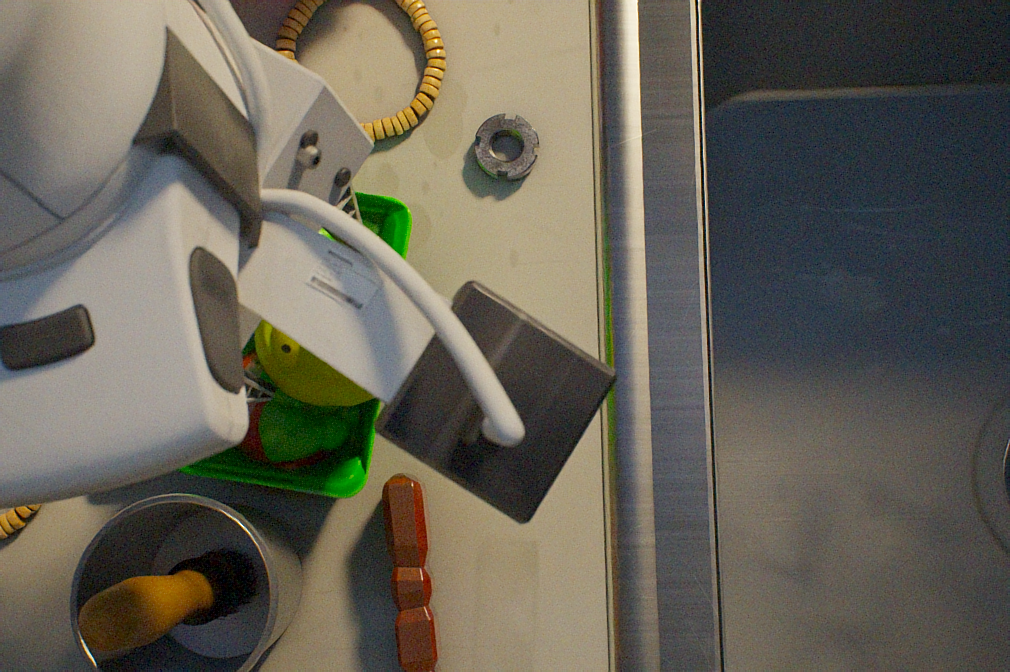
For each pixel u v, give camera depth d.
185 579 0.455
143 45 0.271
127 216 0.283
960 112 0.806
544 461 0.305
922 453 0.786
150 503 0.461
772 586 0.779
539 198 0.549
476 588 0.534
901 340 0.792
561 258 0.547
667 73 0.552
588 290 0.545
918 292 0.795
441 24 0.557
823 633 0.776
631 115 0.549
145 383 0.283
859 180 0.802
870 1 0.684
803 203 0.801
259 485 0.539
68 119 0.260
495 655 0.531
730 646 0.776
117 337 0.284
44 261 0.283
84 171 0.268
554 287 0.546
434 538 0.536
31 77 0.246
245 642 0.531
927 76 0.792
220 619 0.523
